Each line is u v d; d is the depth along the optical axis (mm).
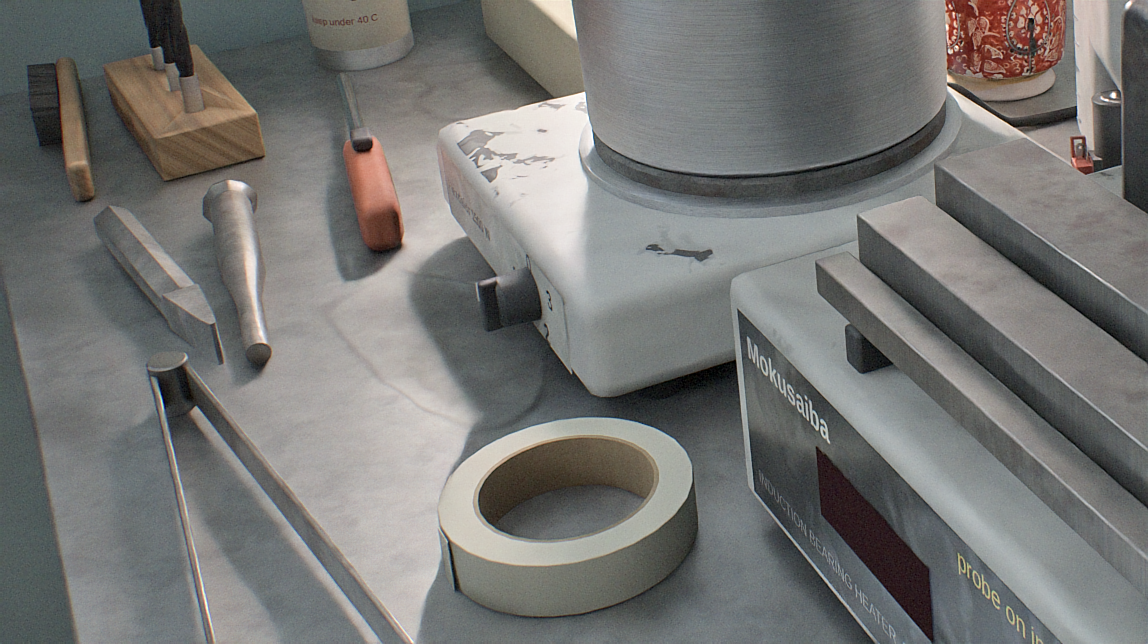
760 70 874
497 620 743
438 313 975
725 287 859
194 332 953
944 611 623
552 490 820
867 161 912
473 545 747
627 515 799
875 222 683
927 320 643
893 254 669
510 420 875
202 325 940
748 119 885
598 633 730
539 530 794
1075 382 574
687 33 872
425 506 817
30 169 1186
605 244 884
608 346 843
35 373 951
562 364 917
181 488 806
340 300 996
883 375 670
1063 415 580
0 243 1091
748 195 903
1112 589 554
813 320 710
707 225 895
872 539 666
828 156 898
